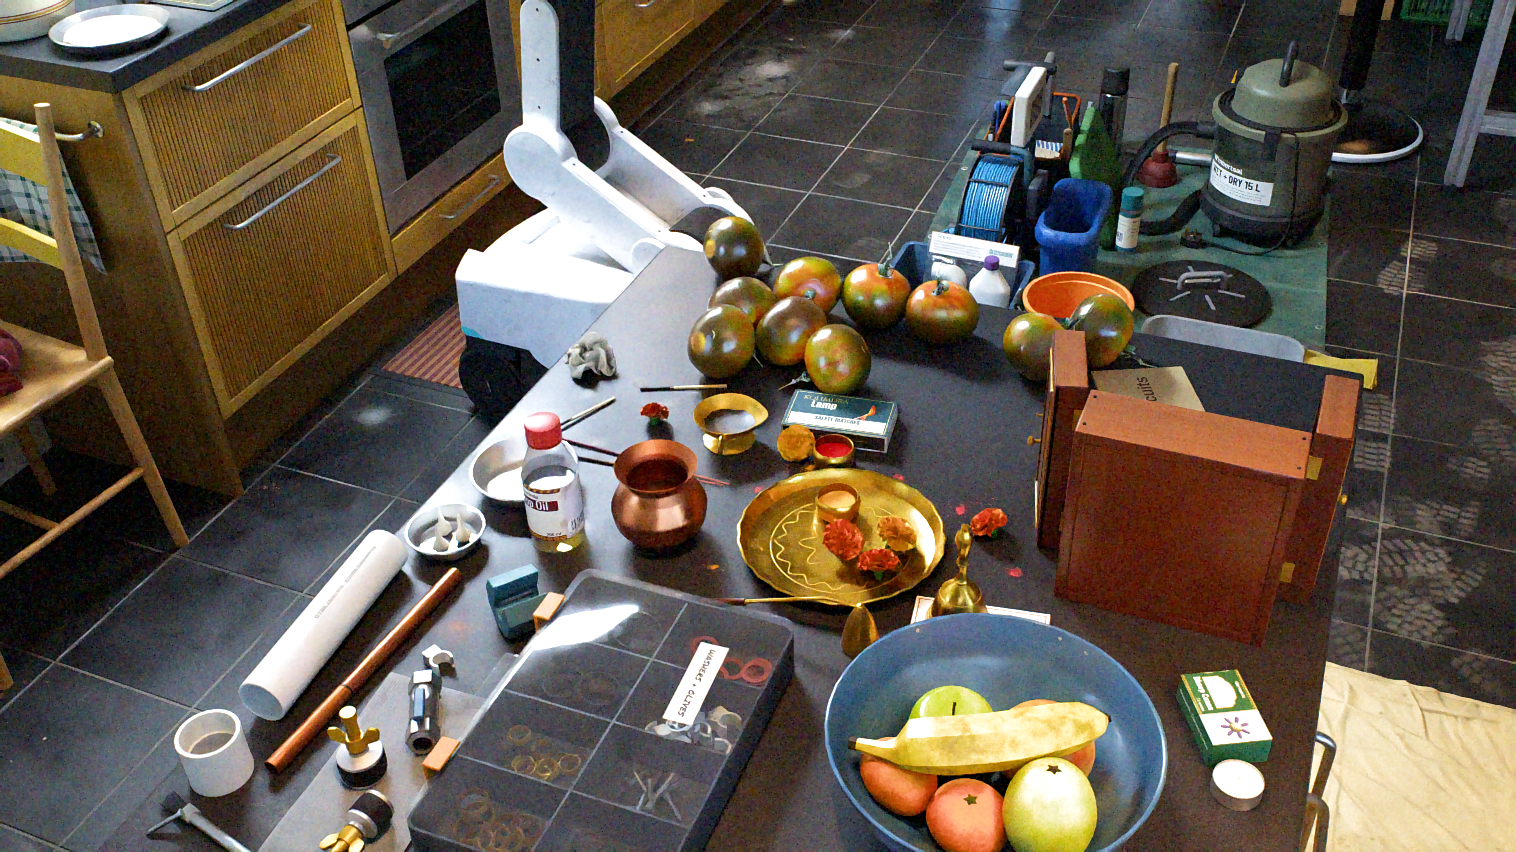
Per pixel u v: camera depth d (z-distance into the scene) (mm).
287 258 2869
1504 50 4537
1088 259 3264
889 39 4773
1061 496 1280
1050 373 1264
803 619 1255
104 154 2456
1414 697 2341
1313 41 4645
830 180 3945
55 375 2442
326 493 2886
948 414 1495
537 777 1106
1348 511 2743
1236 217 3534
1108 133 3942
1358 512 2740
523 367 2891
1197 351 1577
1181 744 1128
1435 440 2914
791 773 1116
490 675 1143
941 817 1030
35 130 2410
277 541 2769
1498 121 3629
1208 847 1048
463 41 3278
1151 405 1183
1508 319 3271
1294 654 1202
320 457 2985
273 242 2820
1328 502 1178
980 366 1566
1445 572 2597
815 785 1106
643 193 2928
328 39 2846
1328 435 1144
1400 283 3413
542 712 1134
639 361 1595
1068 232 3432
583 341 1590
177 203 2562
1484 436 2920
